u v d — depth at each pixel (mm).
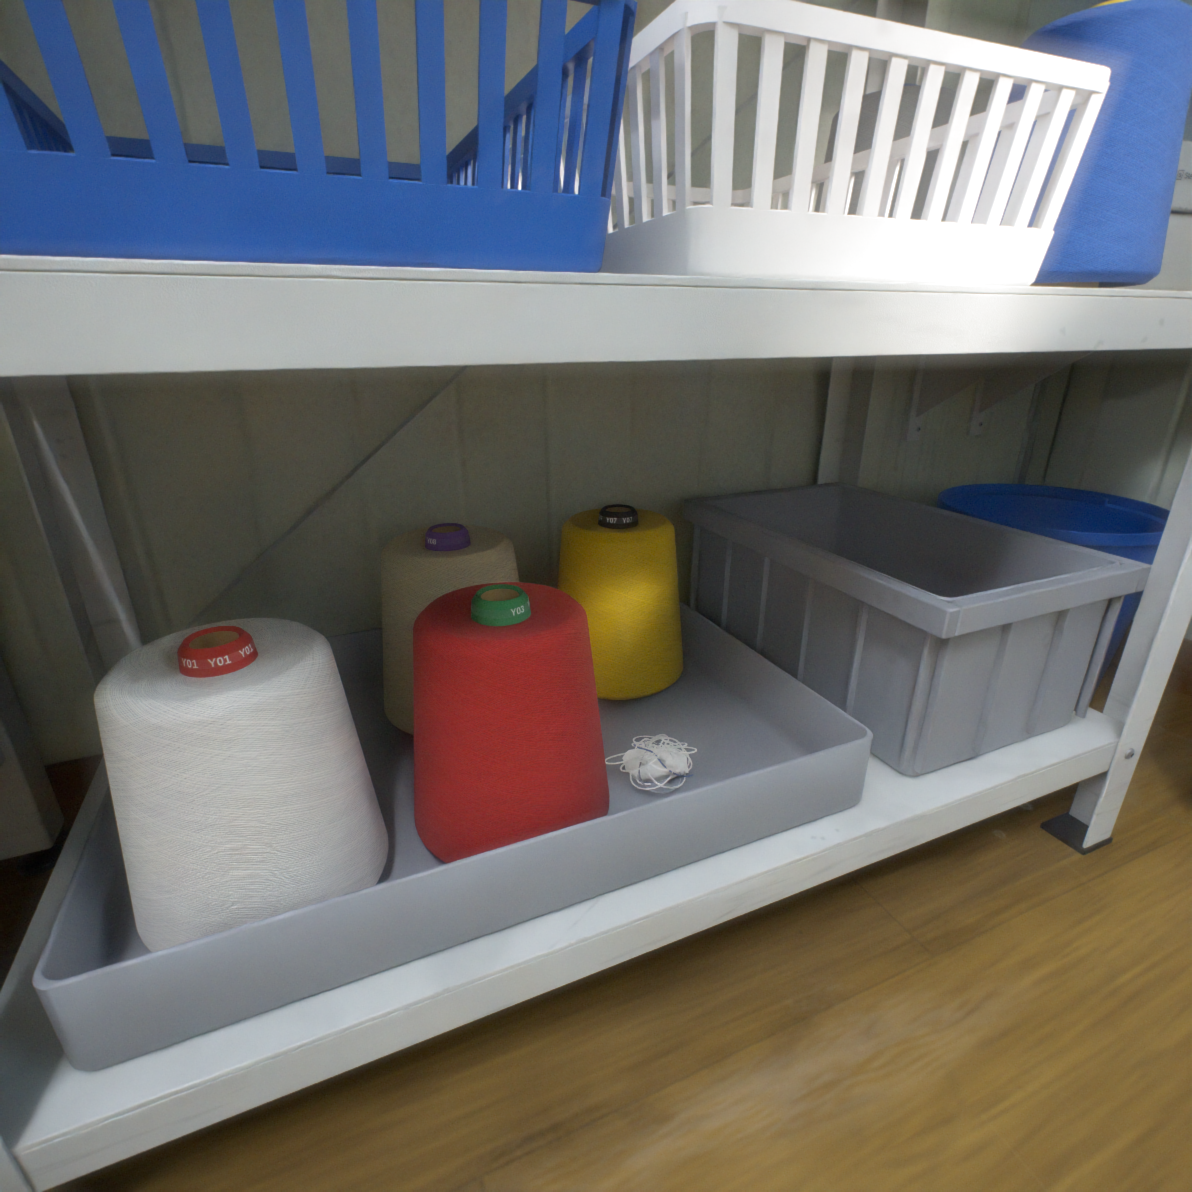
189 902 325
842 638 542
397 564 497
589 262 275
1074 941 511
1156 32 388
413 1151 382
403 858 427
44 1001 286
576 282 248
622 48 255
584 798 409
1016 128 325
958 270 350
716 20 254
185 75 488
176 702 301
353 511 643
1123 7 389
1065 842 606
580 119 296
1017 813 646
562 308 249
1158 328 391
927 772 509
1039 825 630
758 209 293
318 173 225
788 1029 447
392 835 447
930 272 343
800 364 789
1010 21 743
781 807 439
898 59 287
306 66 211
